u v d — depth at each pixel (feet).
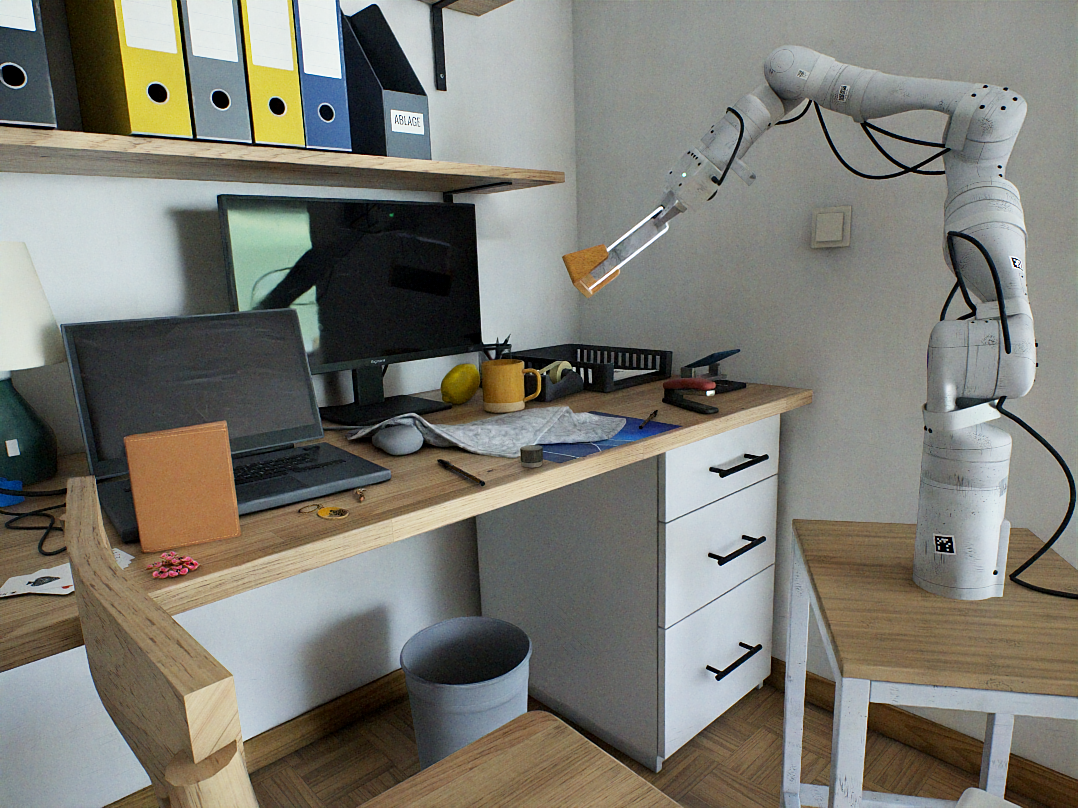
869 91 3.504
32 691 3.896
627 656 4.709
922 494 2.824
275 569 2.362
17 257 3.126
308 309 4.197
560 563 5.057
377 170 4.031
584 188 6.229
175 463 2.394
